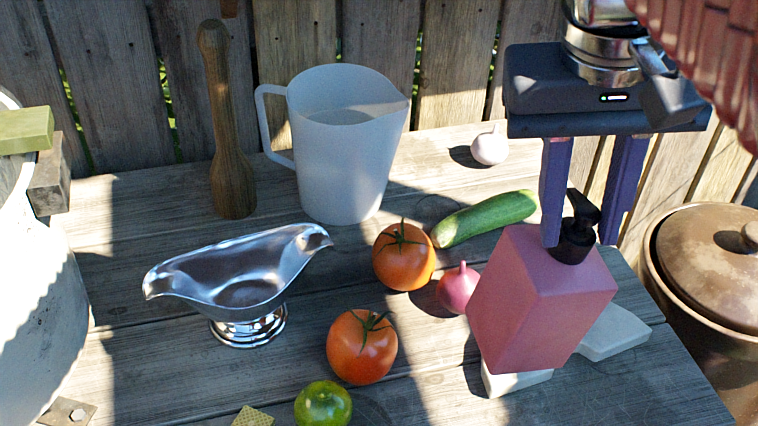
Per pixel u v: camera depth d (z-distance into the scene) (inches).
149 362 33.34
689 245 44.38
